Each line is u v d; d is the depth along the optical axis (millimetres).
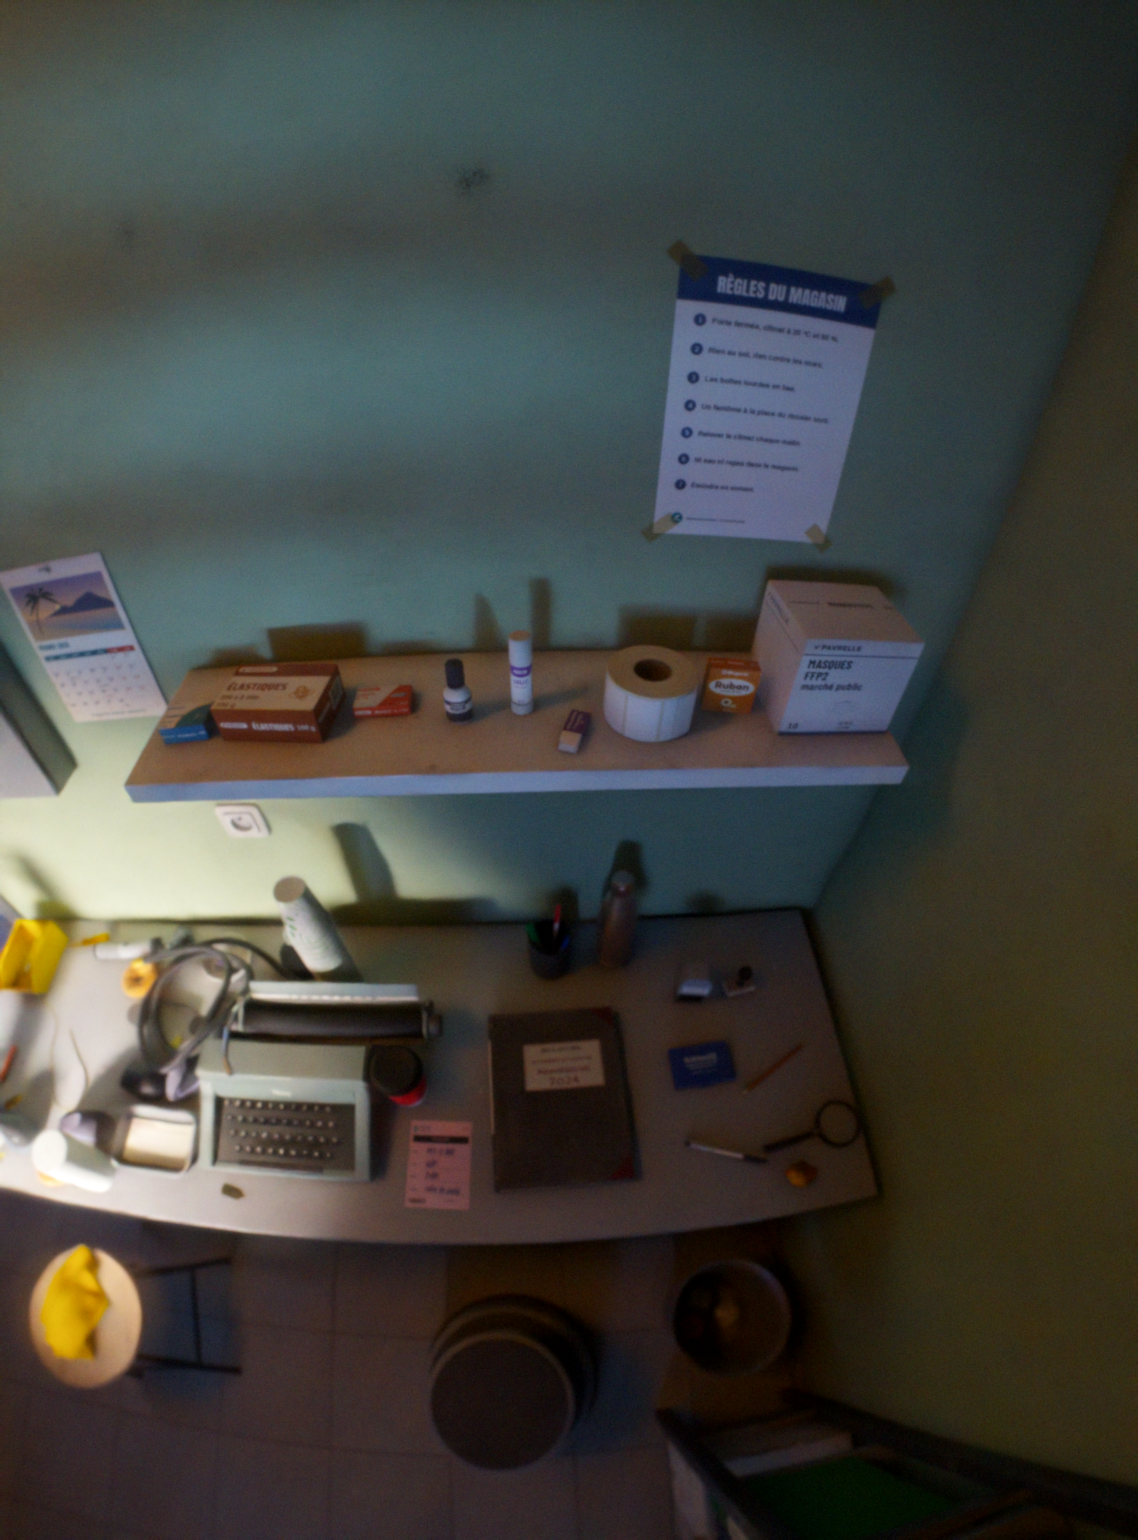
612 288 469
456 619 734
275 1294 1263
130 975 1070
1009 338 483
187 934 1141
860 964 1085
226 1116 877
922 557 693
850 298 470
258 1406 1058
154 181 336
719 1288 1341
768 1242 1423
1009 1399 521
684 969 1076
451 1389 888
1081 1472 378
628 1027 1099
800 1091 1017
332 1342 1201
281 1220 828
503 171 384
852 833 1113
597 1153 917
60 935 1106
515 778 633
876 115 337
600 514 646
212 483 568
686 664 663
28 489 522
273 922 1212
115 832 972
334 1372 1148
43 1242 1222
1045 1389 471
